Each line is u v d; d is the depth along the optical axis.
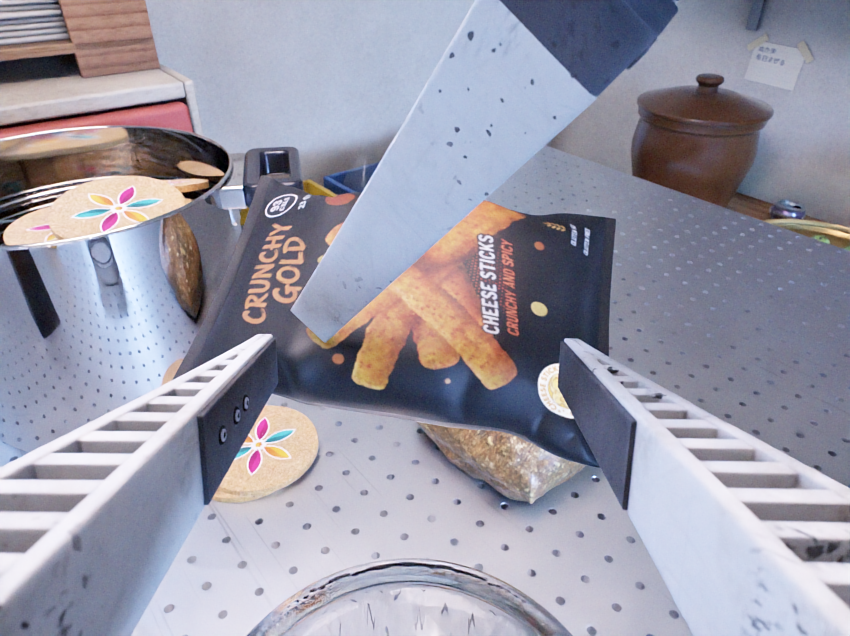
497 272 0.202
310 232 0.217
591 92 0.098
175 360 0.480
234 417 0.129
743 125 1.170
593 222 0.230
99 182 0.497
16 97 0.734
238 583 0.419
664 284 0.744
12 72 0.831
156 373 0.474
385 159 0.130
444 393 0.185
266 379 0.156
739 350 0.638
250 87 1.265
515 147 0.111
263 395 0.153
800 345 0.646
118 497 0.082
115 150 0.594
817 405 0.570
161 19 1.114
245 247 0.229
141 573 0.089
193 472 0.109
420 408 0.189
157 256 0.435
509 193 0.967
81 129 0.577
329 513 0.466
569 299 0.206
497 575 0.425
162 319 0.457
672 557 0.095
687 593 0.090
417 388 0.186
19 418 0.470
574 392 0.151
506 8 0.096
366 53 1.390
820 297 0.723
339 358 0.191
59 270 0.403
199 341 0.208
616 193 0.970
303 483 0.490
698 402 0.572
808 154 1.353
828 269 0.777
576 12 0.092
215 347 0.203
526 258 0.208
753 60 1.375
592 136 1.779
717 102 1.205
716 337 0.656
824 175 1.343
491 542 0.447
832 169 1.327
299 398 0.196
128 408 0.111
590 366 0.141
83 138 0.582
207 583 0.421
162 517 0.096
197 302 0.477
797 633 0.064
